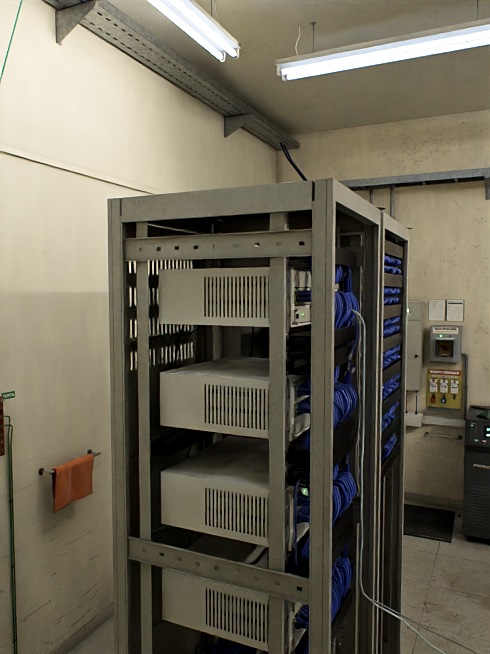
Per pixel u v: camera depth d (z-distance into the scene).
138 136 3.210
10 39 2.191
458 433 4.627
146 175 3.293
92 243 2.876
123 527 1.592
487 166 4.412
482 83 3.843
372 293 1.775
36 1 2.491
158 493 1.829
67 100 2.684
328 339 1.291
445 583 3.448
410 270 4.718
